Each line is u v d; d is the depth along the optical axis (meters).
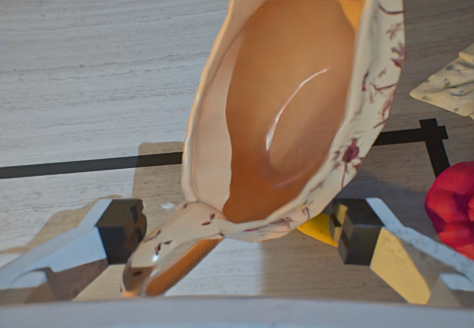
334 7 0.109
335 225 0.103
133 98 0.411
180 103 0.402
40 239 0.372
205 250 0.121
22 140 0.409
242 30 0.105
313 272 0.331
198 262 0.118
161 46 0.427
